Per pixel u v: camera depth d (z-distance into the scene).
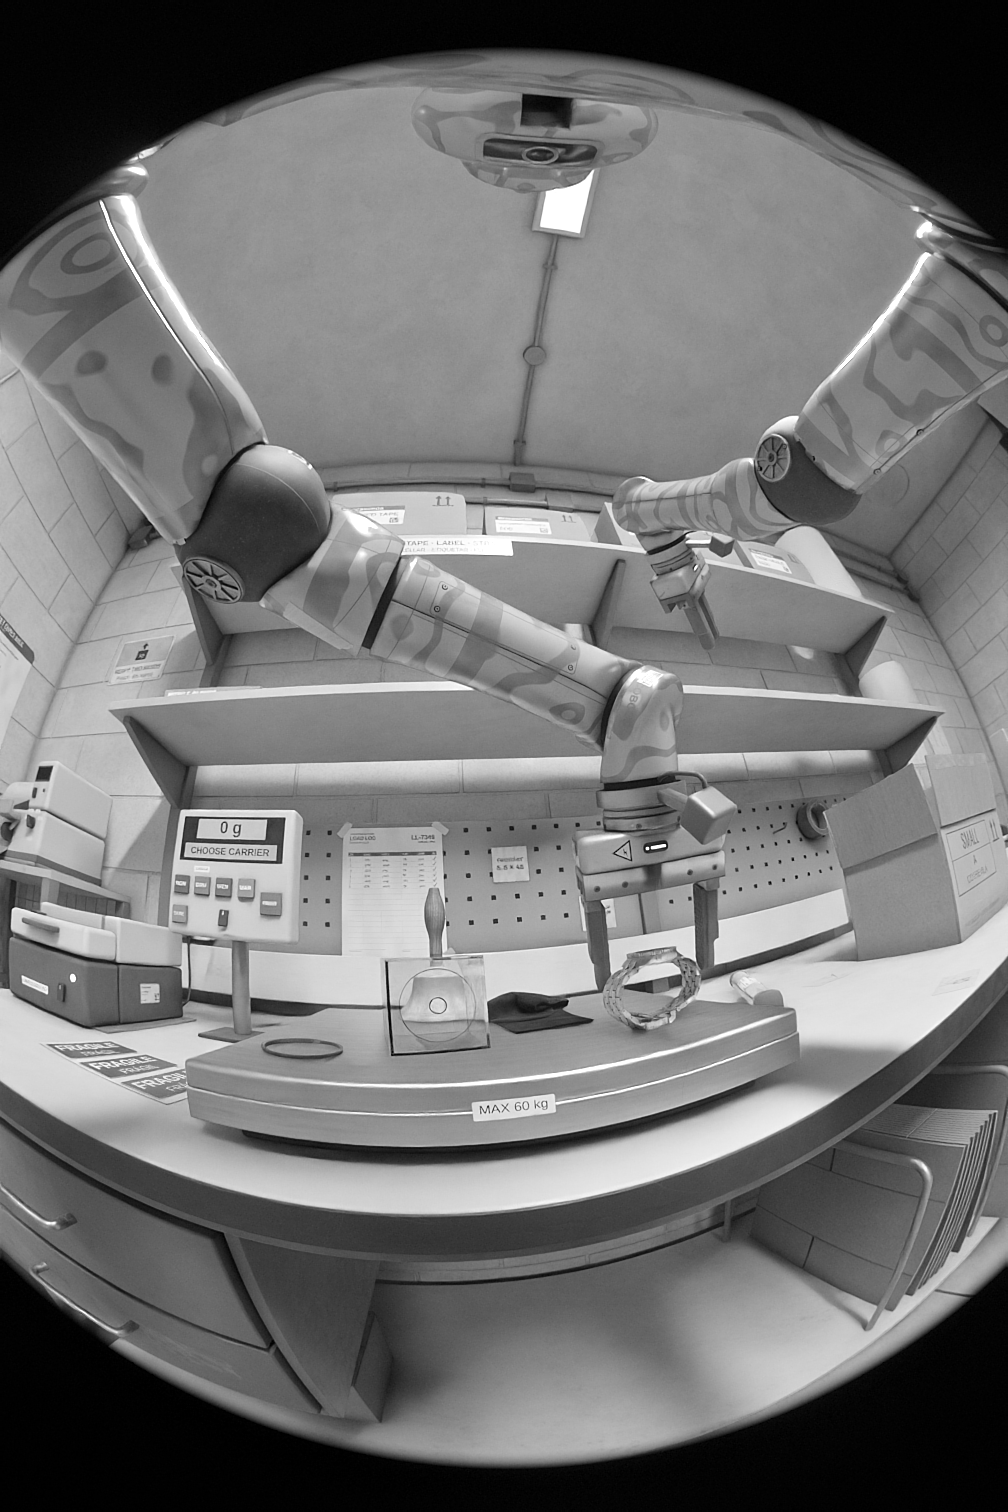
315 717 0.770
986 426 0.864
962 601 1.548
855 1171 0.340
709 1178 0.143
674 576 0.503
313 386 1.224
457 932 0.848
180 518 0.144
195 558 0.163
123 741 0.962
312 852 0.879
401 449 1.591
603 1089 0.209
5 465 0.460
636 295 0.952
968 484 1.216
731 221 0.530
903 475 1.467
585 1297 0.391
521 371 1.296
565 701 0.281
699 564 0.538
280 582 0.195
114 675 1.043
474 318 1.063
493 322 1.085
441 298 0.968
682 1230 0.581
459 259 0.817
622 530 1.022
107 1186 0.101
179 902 0.501
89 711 0.981
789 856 1.001
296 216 0.493
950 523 1.472
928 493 1.512
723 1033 0.230
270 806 0.956
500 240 0.750
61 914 0.386
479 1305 0.383
